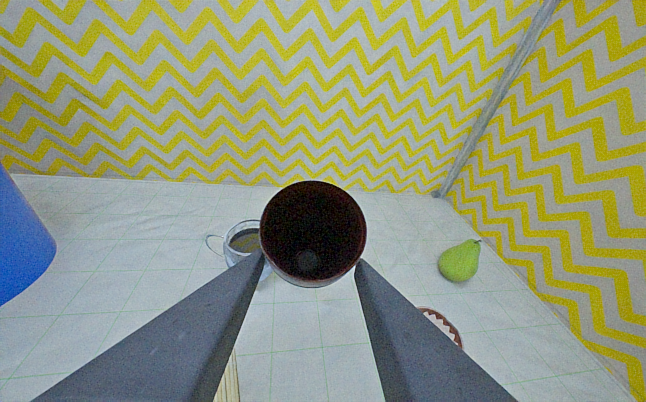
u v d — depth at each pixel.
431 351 0.085
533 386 0.322
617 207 0.353
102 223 0.435
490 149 0.570
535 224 0.465
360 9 0.415
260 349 0.306
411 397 0.070
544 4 0.445
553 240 0.433
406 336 0.091
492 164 0.564
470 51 0.485
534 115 0.473
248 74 0.453
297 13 0.406
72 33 0.381
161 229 0.445
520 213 0.494
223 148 0.540
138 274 0.364
